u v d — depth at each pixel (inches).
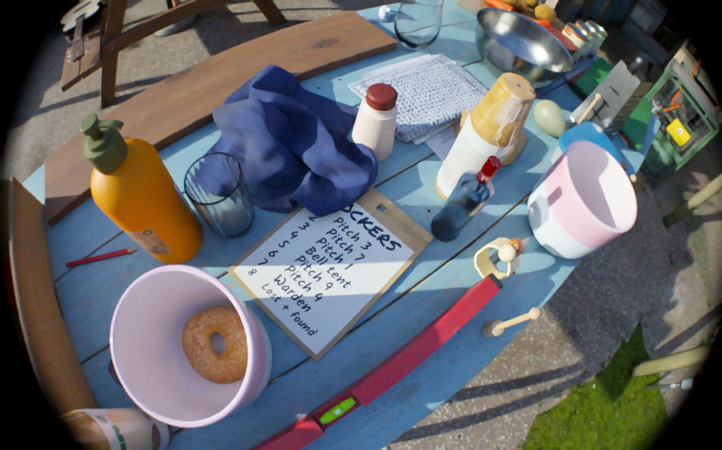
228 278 14.52
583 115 20.70
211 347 12.05
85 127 6.80
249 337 9.05
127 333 9.10
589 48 26.54
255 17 72.97
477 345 14.39
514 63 19.76
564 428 36.96
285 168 16.35
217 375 11.26
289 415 12.09
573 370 41.95
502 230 17.35
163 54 64.17
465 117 18.72
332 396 12.74
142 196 9.31
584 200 17.88
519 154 20.10
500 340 14.58
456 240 16.76
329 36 22.30
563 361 42.62
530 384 40.75
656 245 55.58
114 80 52.27
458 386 13.42
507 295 15.68
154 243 11.66
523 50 24.70
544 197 15.48
